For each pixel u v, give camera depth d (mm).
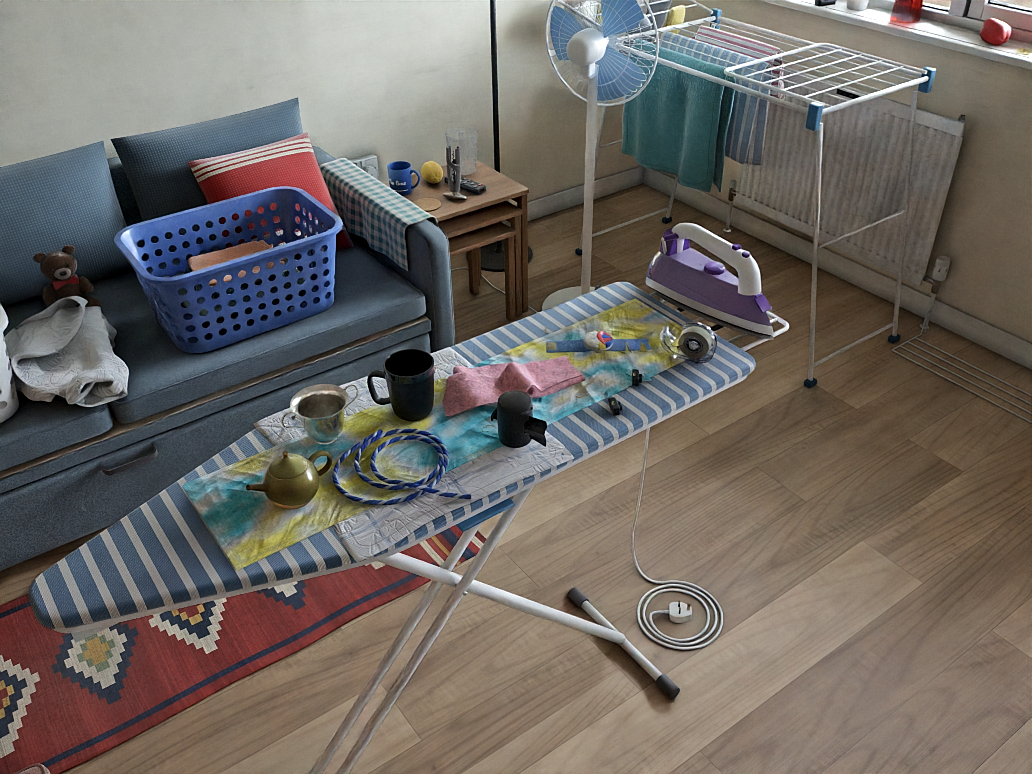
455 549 1742
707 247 1764
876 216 3374
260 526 1327
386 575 2441
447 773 1988
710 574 2440
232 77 3077
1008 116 2945
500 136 3850
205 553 1287
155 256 2641
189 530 1324
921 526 2576
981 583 2405
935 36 3022
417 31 3397
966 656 2220
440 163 3736
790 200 3677
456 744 2044
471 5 3479
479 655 2237
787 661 2214
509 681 2176
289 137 3020
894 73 3212
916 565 2458
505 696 2143
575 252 3892
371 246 2970
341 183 3042
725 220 4113
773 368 3204
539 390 1571
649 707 2115
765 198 3773
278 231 2853
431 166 3228
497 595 1828
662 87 3192
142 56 2881
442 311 2872
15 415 2320
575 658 2227
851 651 2236
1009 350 3219
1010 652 2228
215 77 3044
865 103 3242
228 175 2817
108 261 2808
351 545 1296
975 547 2509
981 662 2206
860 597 2372
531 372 1608
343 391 1468
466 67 3594
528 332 1740
